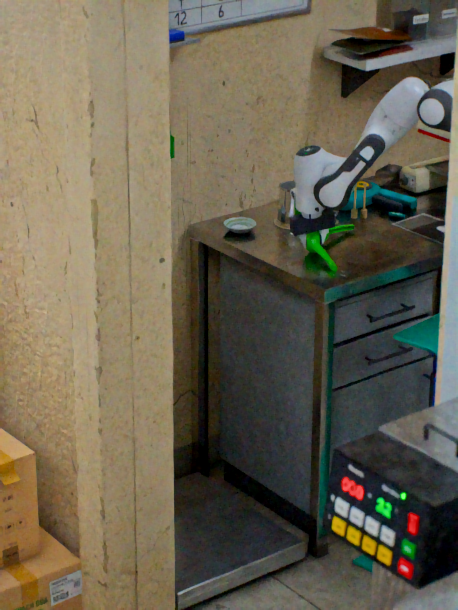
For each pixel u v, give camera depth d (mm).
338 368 4754
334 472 2923
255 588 4761
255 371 5017
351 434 4880
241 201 5133
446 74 5495
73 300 4074
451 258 3097
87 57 3752
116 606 4358
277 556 4788
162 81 3892
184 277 5093
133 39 3804
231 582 4706
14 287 4521
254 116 5053
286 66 5065
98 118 3816
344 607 4676
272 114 5094
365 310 4743
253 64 4984
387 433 2956
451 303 3127
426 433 2922
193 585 4630
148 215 3997
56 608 4482
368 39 5049
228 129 5008
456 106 2994
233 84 4963
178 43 4691
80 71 3789
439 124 4329
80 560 4386
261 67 5007
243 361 5054
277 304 4843
